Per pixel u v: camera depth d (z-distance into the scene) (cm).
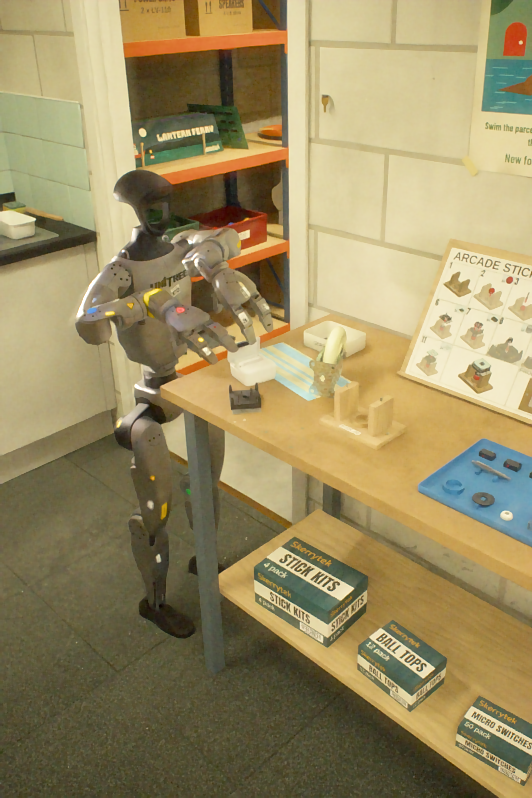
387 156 178.5
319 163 193.9
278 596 188.2
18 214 284.8
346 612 183.9
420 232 179.2
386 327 197.3
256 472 300.5
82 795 180.9
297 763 187.2
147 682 210.1
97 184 268.1
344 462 142.9
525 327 156.3
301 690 206.6
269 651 219.0
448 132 164.9
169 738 194.2
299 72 186.3
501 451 144.4
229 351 159.1
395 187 179.8
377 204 185.3
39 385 288.9
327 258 203.6
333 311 209.1
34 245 268.0
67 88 263.0
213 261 166.0
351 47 175.0
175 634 224.2
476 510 128.5
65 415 302.1
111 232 275.0
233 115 344.5
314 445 148.5
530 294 156.6
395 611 192.5
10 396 281.5
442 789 180.3
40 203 303.9
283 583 185.1
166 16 293.7
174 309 162.5
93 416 318.6
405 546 221.5
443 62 160.0
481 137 159.5
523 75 148.7
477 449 145.4
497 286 161.4
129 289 181.7
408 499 132.2
